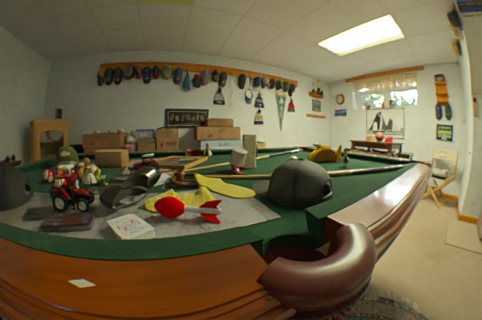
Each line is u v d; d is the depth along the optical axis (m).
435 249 0.705
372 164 0.946
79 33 1.112
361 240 0.171
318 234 0.261
